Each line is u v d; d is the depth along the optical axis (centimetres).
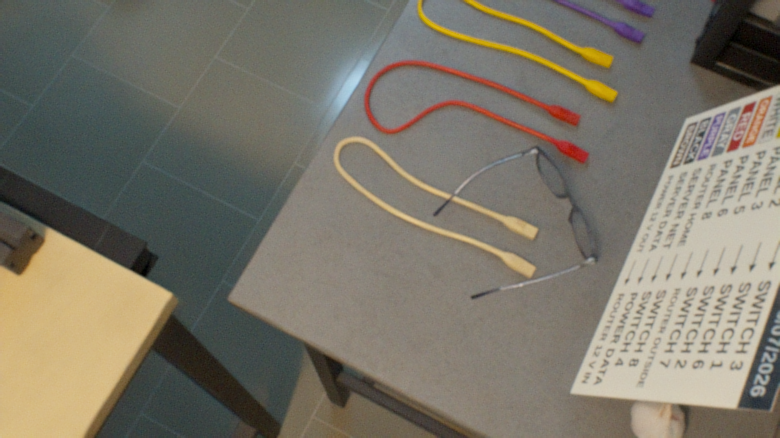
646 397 68.6
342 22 192.2
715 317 67.1
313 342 82.0
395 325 82.6
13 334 71.6
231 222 173.0
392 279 84.5
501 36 95.8
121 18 193.0
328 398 154.8
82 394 69.6
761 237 67.9
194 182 176.6
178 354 84.3
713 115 85.4
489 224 86.8
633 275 80.9
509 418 79.1
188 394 159.3
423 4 97.6
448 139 90.7
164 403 158.7
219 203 174.7
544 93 92.8
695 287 71.5
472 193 88.1
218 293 167.1
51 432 68.4
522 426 78.8
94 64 188.2
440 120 91.6
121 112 183.3
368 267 85.0
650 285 77.5
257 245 171.0
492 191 88.2
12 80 186.7
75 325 71.9
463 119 91.6
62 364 70.6
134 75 187.0
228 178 176.9
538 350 81.6
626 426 78.7
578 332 82.2
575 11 97.0
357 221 87.0
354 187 88.5
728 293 67.4
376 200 87.3
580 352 81.5
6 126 182.2
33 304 72.7
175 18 192.9
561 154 89.9
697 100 92.3
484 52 94.9
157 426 157.0
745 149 77.1
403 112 92.0
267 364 161.4
